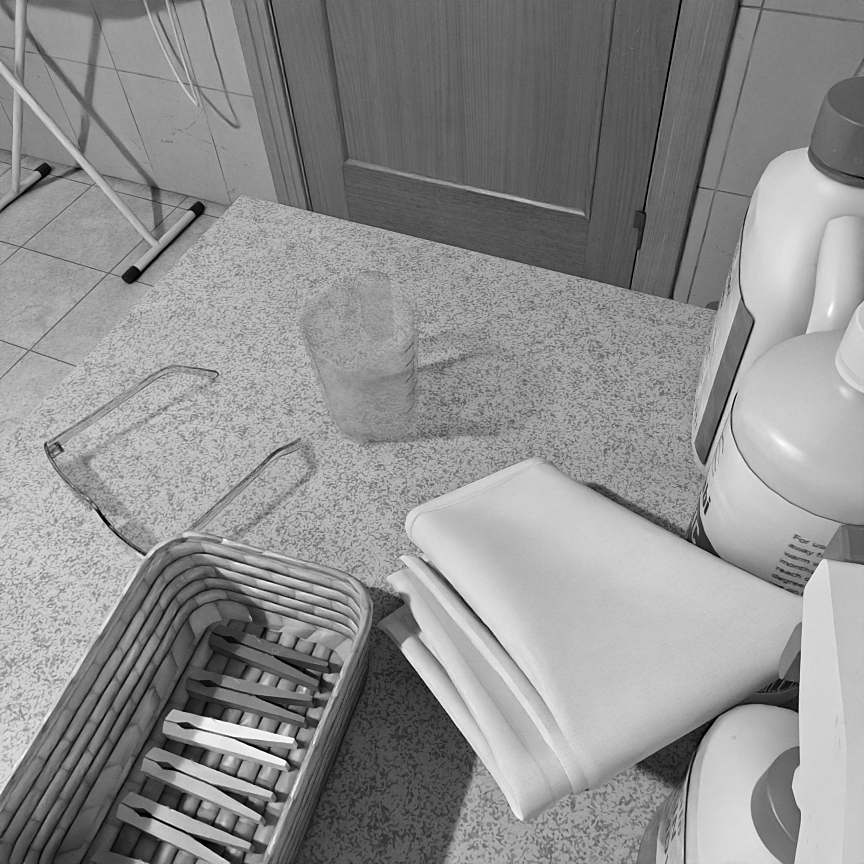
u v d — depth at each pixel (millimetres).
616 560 371
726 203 1634
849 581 206
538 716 296
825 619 206
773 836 227
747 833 242
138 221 2104
